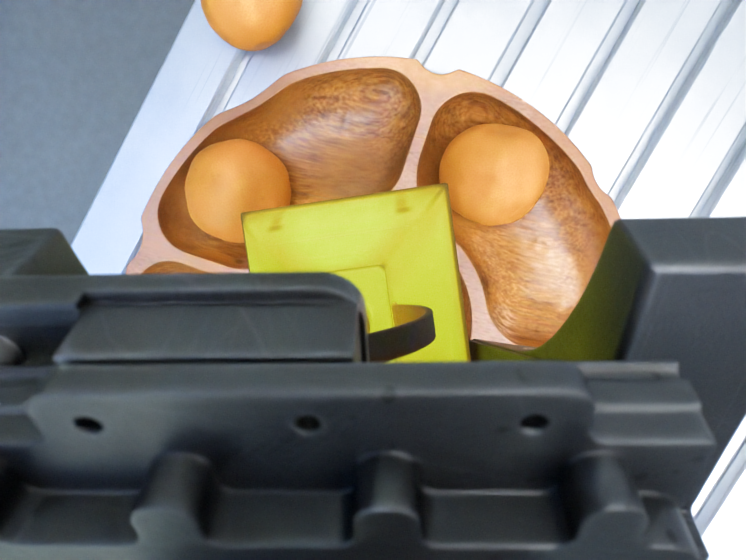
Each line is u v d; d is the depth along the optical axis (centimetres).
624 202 33.9
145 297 5.8
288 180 31.9
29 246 6.7
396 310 12.3
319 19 34.7
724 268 6.0
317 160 34.3
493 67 34.1
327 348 5.2
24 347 6.3
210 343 5.3
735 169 33.5
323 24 34.7
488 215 29.1
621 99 33.7
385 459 5.1
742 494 34.3
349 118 33.9
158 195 32.6
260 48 32.3
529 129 31.8
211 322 5.6
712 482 34.4
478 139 28.8
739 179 33.4
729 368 6.9
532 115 30.9
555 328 33.3
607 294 7.1
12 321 5.8
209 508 5.2
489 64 34.1
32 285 5.9
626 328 6.7
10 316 5.7
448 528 5.2
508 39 34.0
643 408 5.2
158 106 35.7
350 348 5.2
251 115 32.7
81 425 5.0
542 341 32.8
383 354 9.1
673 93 34.6
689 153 33.5
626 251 6.5
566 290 33.6
